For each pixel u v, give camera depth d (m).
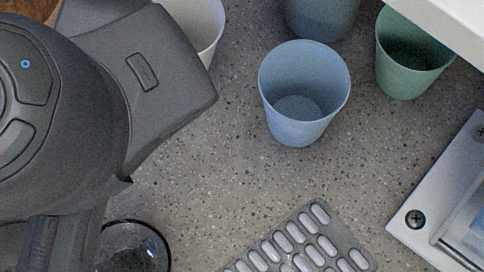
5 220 0.436
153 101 0.529
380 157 0.851
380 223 0.828
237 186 0.837
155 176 0.838
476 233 0.752
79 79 0.414
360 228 0.825
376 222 0.828
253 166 0.844
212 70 0.879
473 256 0.810
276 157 0.848
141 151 0.524
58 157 0.402
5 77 0.387
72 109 0.402
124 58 0.531
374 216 0.830
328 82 0.832
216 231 0.821
